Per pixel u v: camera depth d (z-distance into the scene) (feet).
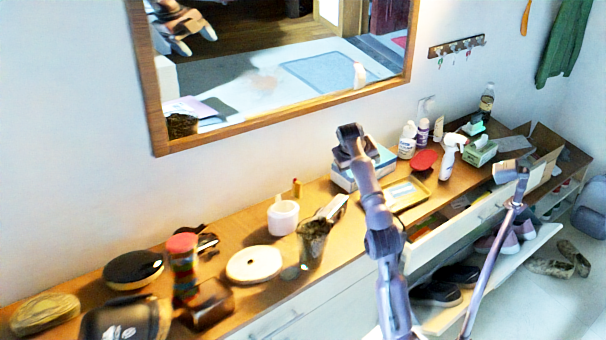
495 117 8.799
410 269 5.956
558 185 9.643
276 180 5.674
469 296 6.561
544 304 9.155
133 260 4.596
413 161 6.432
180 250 4.286
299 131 5.554
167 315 4.250
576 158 10.458
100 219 4.519
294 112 5.299
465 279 6.728
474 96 7.906
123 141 4.309
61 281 4.581
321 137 5.839
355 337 6.400
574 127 10.919
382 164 6.212
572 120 10.886
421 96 6.856
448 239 6.349
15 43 3.554
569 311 9.200
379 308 3.840
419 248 5.861
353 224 5.687
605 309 9.476
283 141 5.464
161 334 4.235
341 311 5.824
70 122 3.986
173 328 4.456
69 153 4.090
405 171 6.549
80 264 4.613
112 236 4.673
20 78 3.662
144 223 4.817
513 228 7.776
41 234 4.268
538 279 9.543
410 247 5.755
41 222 4.220
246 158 5.233
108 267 4.529
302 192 5.844
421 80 6.684
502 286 9.188
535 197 9.134
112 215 4.571
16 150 3.858
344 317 5.944
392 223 3.856
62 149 4.044
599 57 10.012
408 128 6.554
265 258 5.049
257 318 4.722
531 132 10.366
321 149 5.936
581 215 10.526
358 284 5.802
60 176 4.133
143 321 4.140
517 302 9.021
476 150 6.952
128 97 4.163
